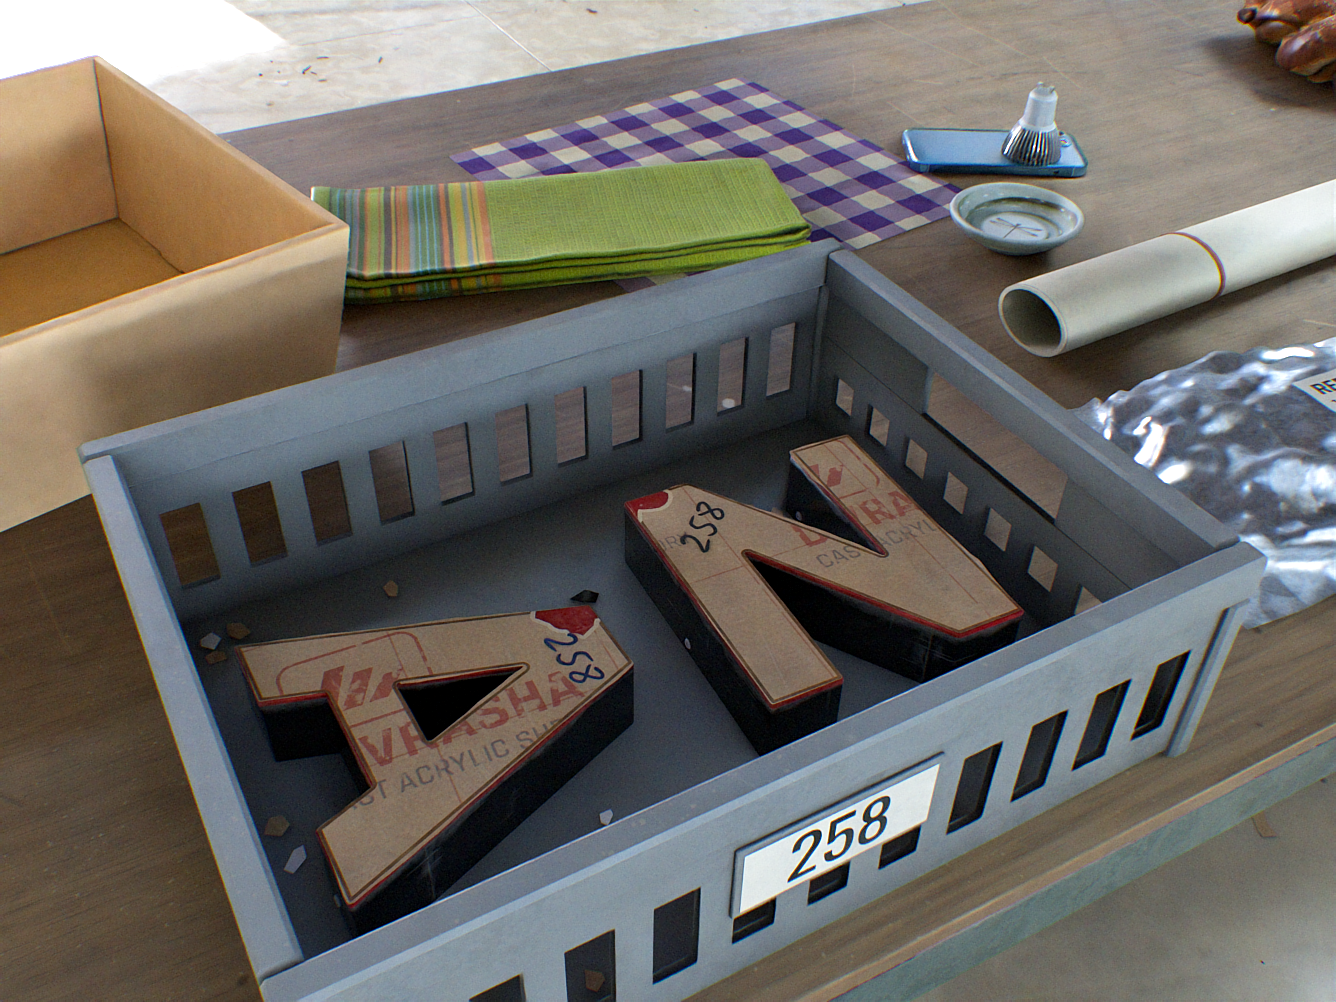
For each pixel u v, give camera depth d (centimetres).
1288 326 86.0
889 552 61.4
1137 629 47.9
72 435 68.0
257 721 58.2
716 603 58.6
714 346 69.6
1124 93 116.6
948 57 123.1
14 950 49.9
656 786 55.6
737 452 74.0
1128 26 130.1
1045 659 46.0
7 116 88.2
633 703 57.4
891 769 45.6
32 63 176.0
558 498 70.4
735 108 113.1
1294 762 59.6
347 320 85.6
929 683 44.9
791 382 74.9
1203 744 58.3
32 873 52.6
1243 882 77.2
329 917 50.5
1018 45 125.7
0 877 52.4
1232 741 58.4
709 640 58.5
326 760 56.5
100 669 61.3
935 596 59.1
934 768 46.7
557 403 78.5
